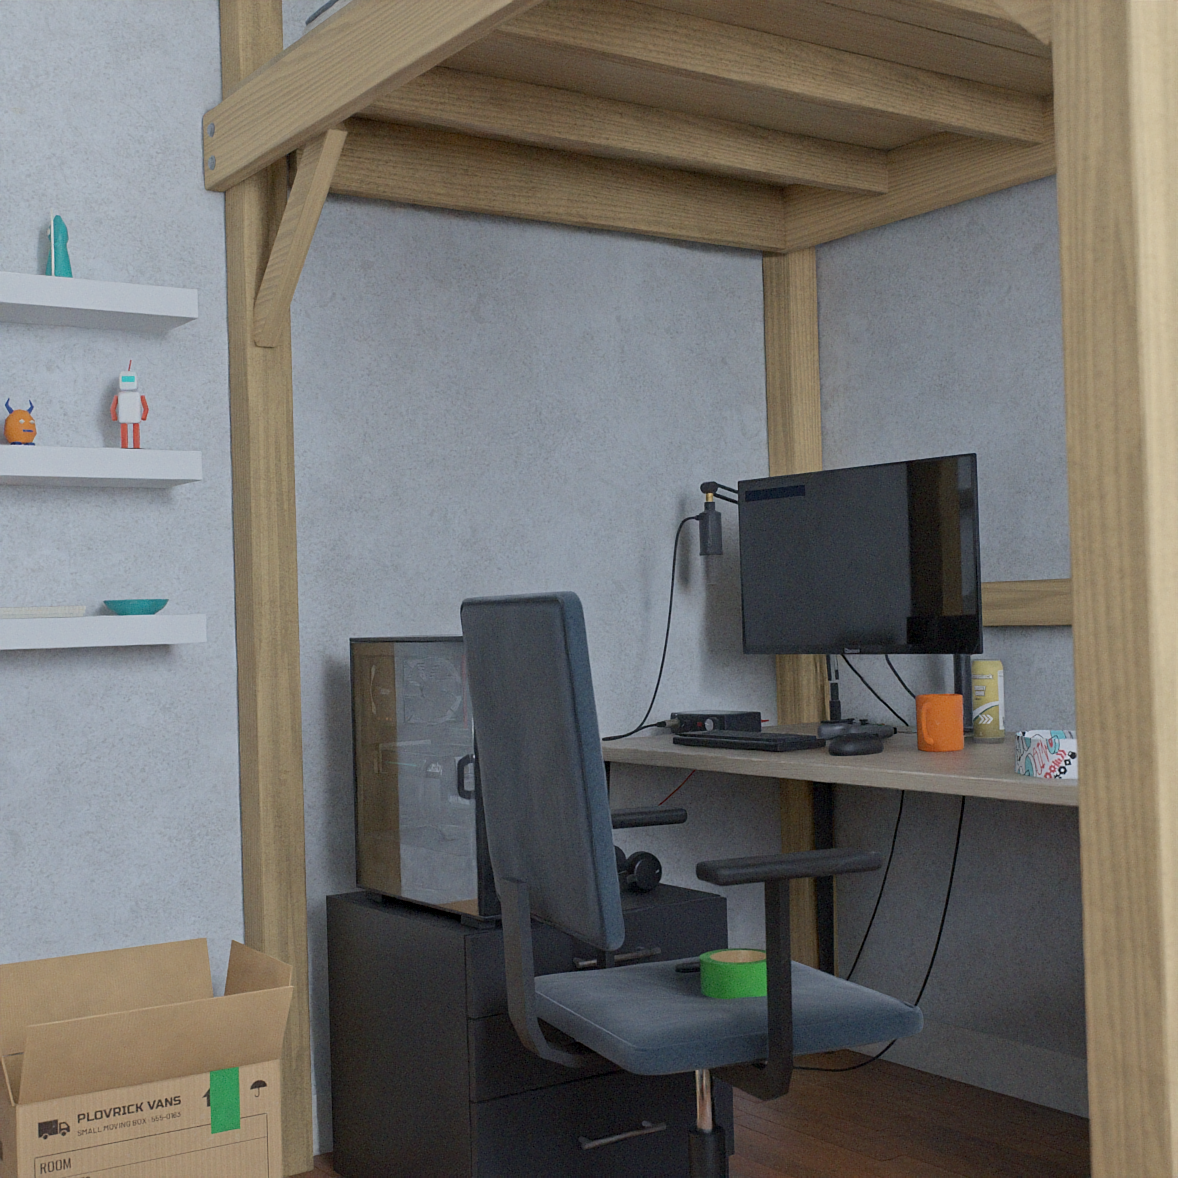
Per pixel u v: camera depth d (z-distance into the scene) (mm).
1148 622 1393
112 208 2926
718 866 2012
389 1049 2798
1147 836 1397
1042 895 3260
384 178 3090
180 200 2998
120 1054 2472
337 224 3177
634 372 3574
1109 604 1426
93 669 2881
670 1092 2780
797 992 2260
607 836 2056
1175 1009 1389
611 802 3504
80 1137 2473
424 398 3275
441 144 3163
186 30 3015
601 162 3378
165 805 2948
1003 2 1529
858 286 3659
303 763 3103
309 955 3098
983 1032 3392
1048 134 3054
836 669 3650
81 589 2874
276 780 2970
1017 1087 3302
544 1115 2636
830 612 3212
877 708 3631
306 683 3111
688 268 3668
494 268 3378
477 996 2572
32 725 2819
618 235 3560
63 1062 2427
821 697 3729
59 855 2838
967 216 3393
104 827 2884
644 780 3555
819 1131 3128
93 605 2885
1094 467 1436
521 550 3394
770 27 2658
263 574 2968
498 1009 2593
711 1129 2324
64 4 2888
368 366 3206
